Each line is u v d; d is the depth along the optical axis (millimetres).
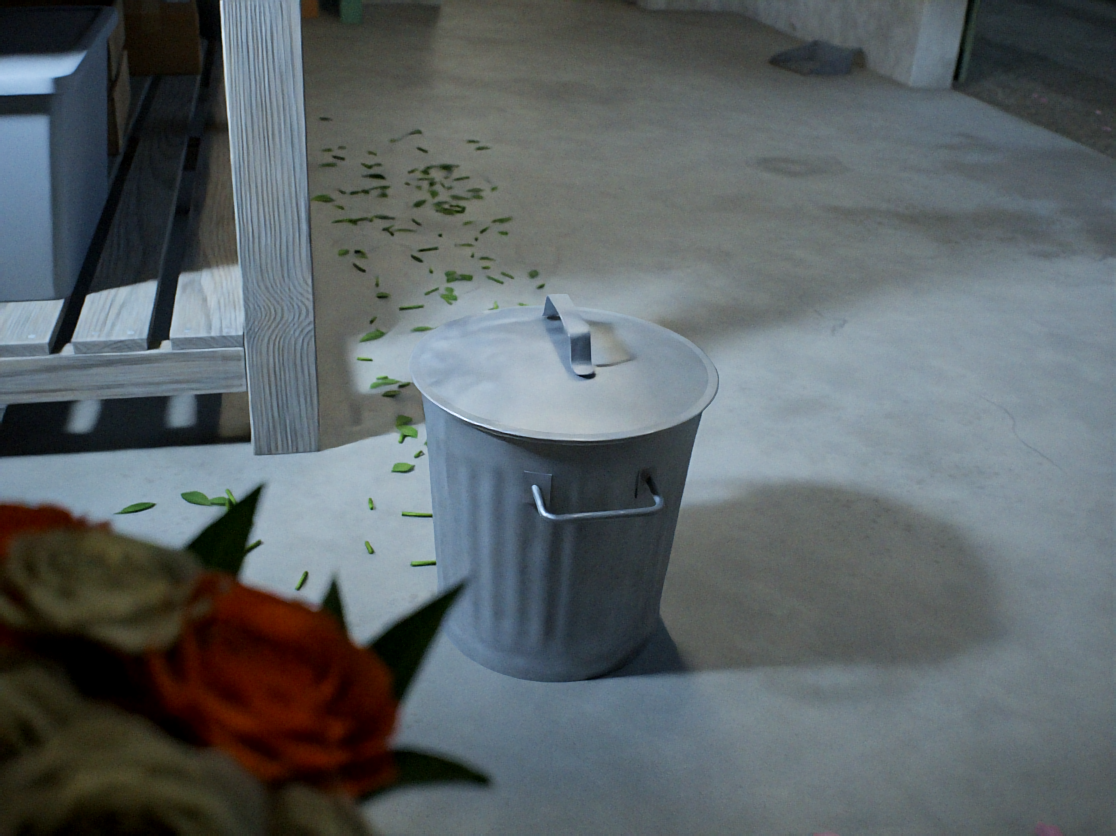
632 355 1096
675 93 3762
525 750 1058
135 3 2799
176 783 195
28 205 1417
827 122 3494
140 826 191
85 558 250
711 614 1258
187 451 1513
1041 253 2464
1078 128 3646
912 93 3979
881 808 1016
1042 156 3264
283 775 222
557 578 1080
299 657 247
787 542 1396
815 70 4166
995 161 3174
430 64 3971
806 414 1711
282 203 1367
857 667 1191
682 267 2264
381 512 1406
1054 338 2034
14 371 1385
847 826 995
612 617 1124
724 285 2185
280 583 1266
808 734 1097
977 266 2362
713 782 1035
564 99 3590
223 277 1599
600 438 987
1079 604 1310
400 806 990
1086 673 1197
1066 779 1053
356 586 1268
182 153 2150
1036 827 994
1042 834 986
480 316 1212
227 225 1797
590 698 1126
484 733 1075
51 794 189
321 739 235
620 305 2065
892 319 2073
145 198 1896
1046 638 1250
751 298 2131
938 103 3850
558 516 988
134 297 1517
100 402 1622
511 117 3333
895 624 1261
